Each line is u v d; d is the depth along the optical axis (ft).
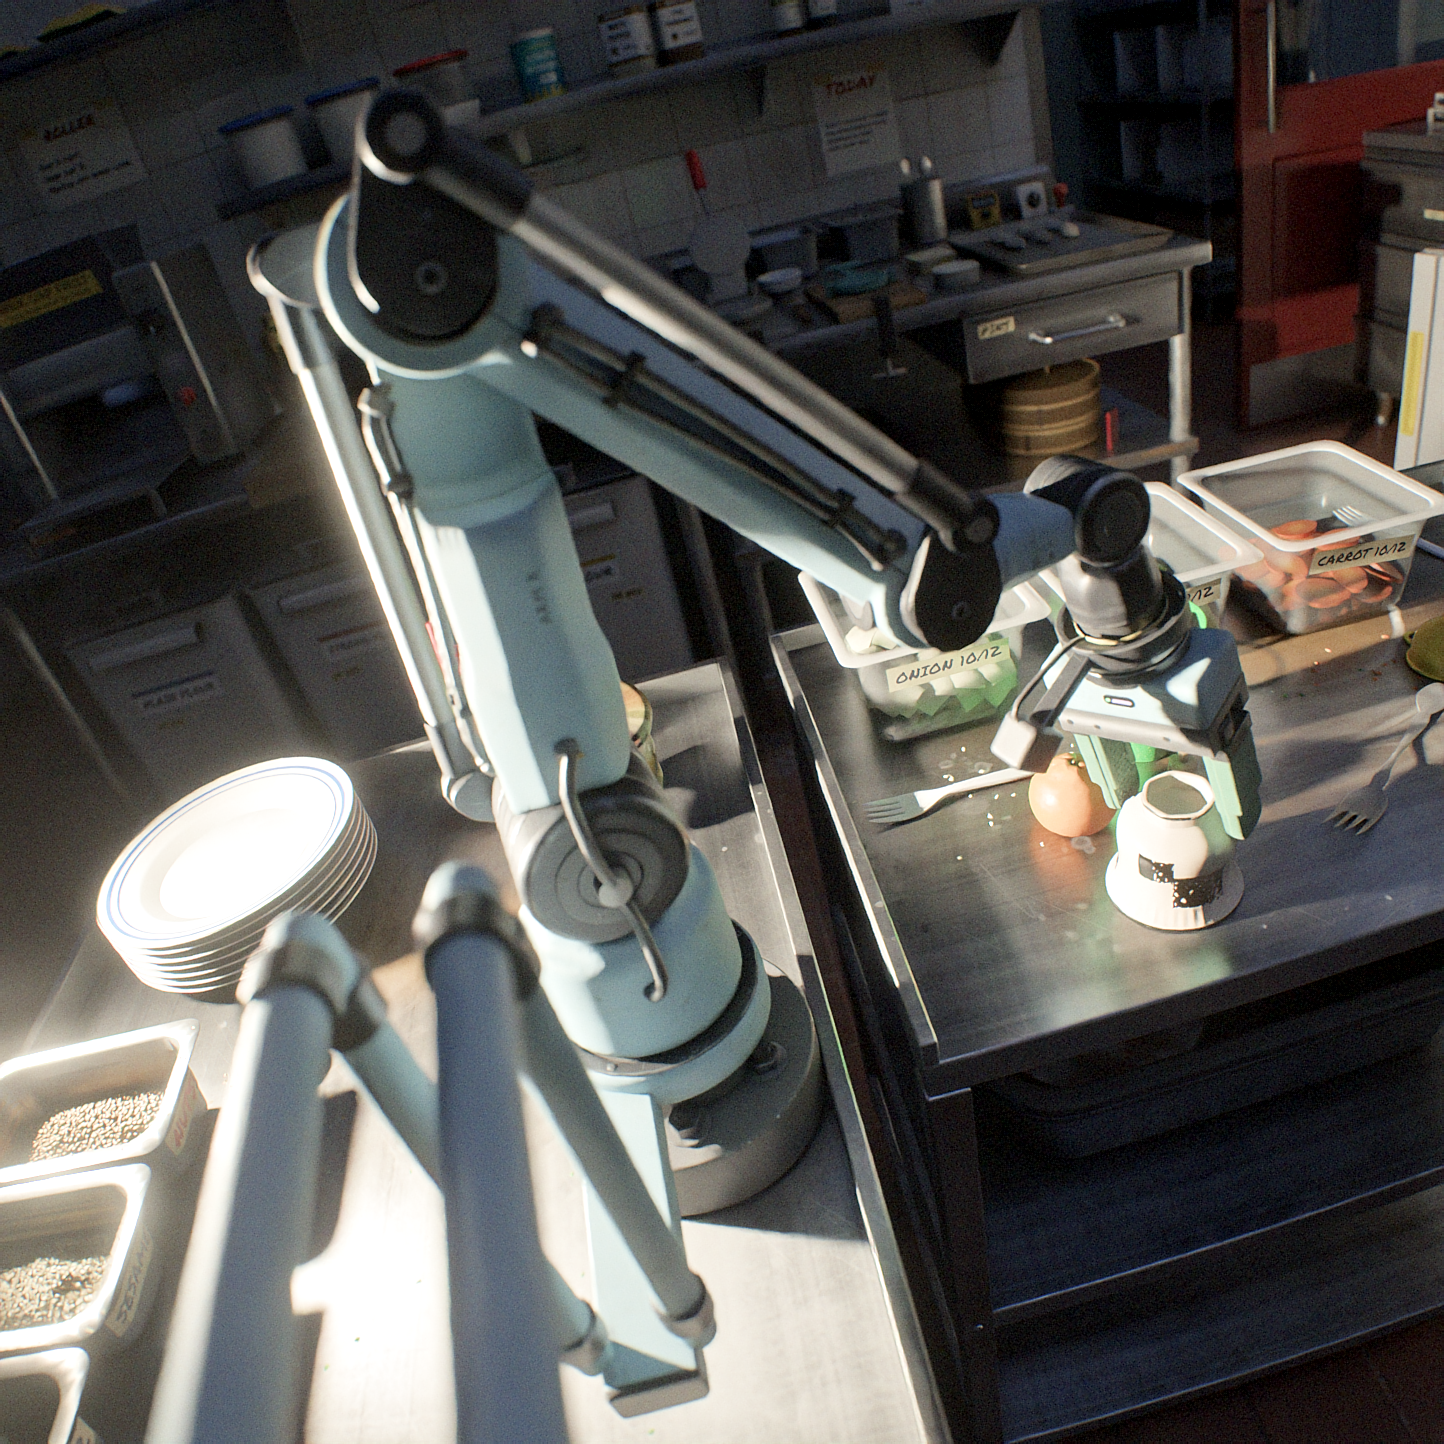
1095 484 1.482
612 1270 1.354
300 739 7.231
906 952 2.060
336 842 2.554
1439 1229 3.166
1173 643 1.612
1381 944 1.822
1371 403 10.340
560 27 6.886
